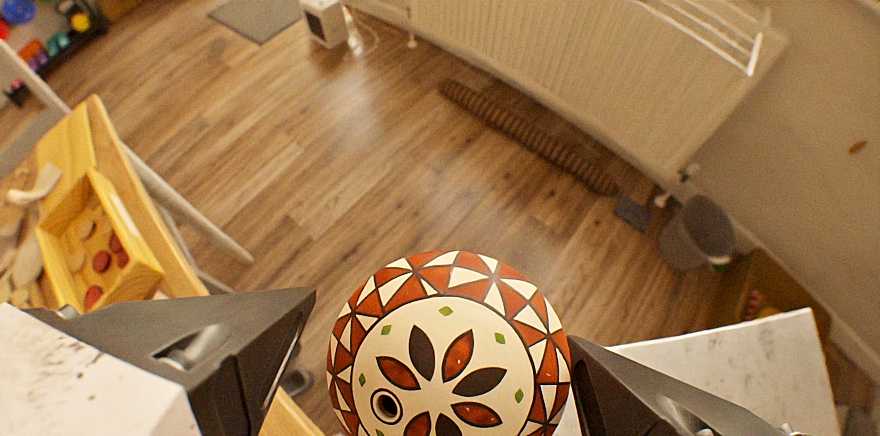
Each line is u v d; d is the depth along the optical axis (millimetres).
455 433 78
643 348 238
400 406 81
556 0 869
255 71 1531
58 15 1776
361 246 1129
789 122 675
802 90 598
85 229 328
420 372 81
